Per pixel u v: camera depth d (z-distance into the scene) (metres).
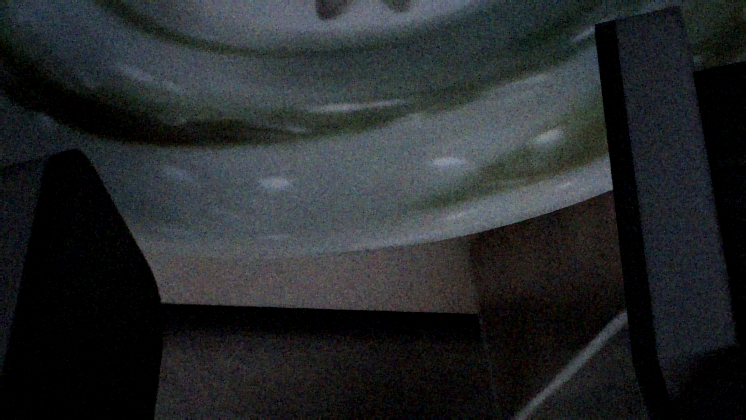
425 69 0.197
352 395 0.281
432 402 0.288
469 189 0.204
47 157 0.141
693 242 0.117
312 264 0.261
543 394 0.245
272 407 0.273
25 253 0.133
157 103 0.188
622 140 0.125
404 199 0.204
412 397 0.287
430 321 0.295
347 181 0.202
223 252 0.198
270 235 0.200
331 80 0.195
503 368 0.254
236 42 0.186
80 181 0.143
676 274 0.115
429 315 0.296
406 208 0.204
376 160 0.203
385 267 0.267
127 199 0.189
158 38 0.181
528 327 0.246
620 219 0.120
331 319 0.286
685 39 0.133
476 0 0.189
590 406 0.253
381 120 0.201
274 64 0.191
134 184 0.189
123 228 0.151
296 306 0.274
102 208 0.147
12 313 0.129
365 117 0.200
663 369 0.111
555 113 0.201
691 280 0.114
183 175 0.193
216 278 0.259
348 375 0.283
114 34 0.177
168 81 0.187
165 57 0.184
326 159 0.201
